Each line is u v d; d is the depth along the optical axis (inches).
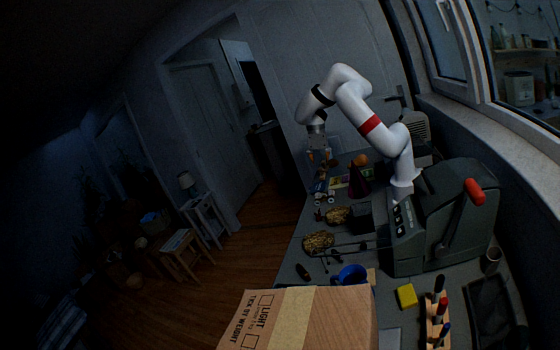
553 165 8.08
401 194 28.30
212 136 110.79
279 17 51.98
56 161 90.83
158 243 80.34
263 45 57.95
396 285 18.57
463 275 15.06
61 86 52.07
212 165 106.60
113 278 75.31
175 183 97.93
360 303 9.72
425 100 38.43
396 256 17.87
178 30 64.20
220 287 67.26
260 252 79.36
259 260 75.22
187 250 81.87
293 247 30.87
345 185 41.23
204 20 60.66
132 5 42.98
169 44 67.55
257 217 104.59
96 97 92.09
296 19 50.88
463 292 13.48
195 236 75.33
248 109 145.35
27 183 64.12
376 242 25.48
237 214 114.42
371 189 36.41
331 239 28.20
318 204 38.39
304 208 39.55
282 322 10.13
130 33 59.10
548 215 6.46
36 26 15.47
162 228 92.69
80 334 35.94
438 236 15.77
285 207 103.98
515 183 12.93
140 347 43.53
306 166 71.57
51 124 71.36
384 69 48.86
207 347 43.91
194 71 104.31
